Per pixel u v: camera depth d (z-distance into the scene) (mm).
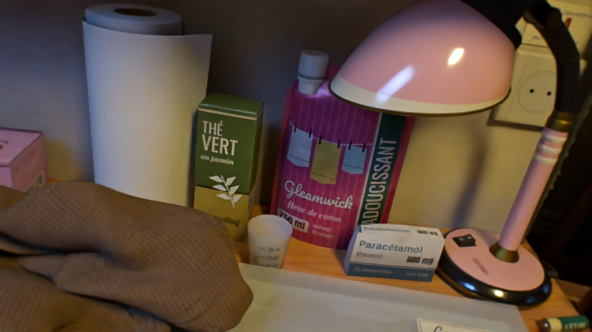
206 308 341
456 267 511
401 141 499
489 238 569
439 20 354
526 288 492
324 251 541
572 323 469
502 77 361
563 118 454
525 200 498
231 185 502
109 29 416
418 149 588
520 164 595
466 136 579
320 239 542
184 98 472
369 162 499
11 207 344
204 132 479
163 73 441
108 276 345
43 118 579
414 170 602
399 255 496
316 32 525
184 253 357
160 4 515
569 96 443
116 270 354
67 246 355
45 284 329
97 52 426
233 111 465
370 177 505
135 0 513
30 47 539
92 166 608
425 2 374
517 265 524
